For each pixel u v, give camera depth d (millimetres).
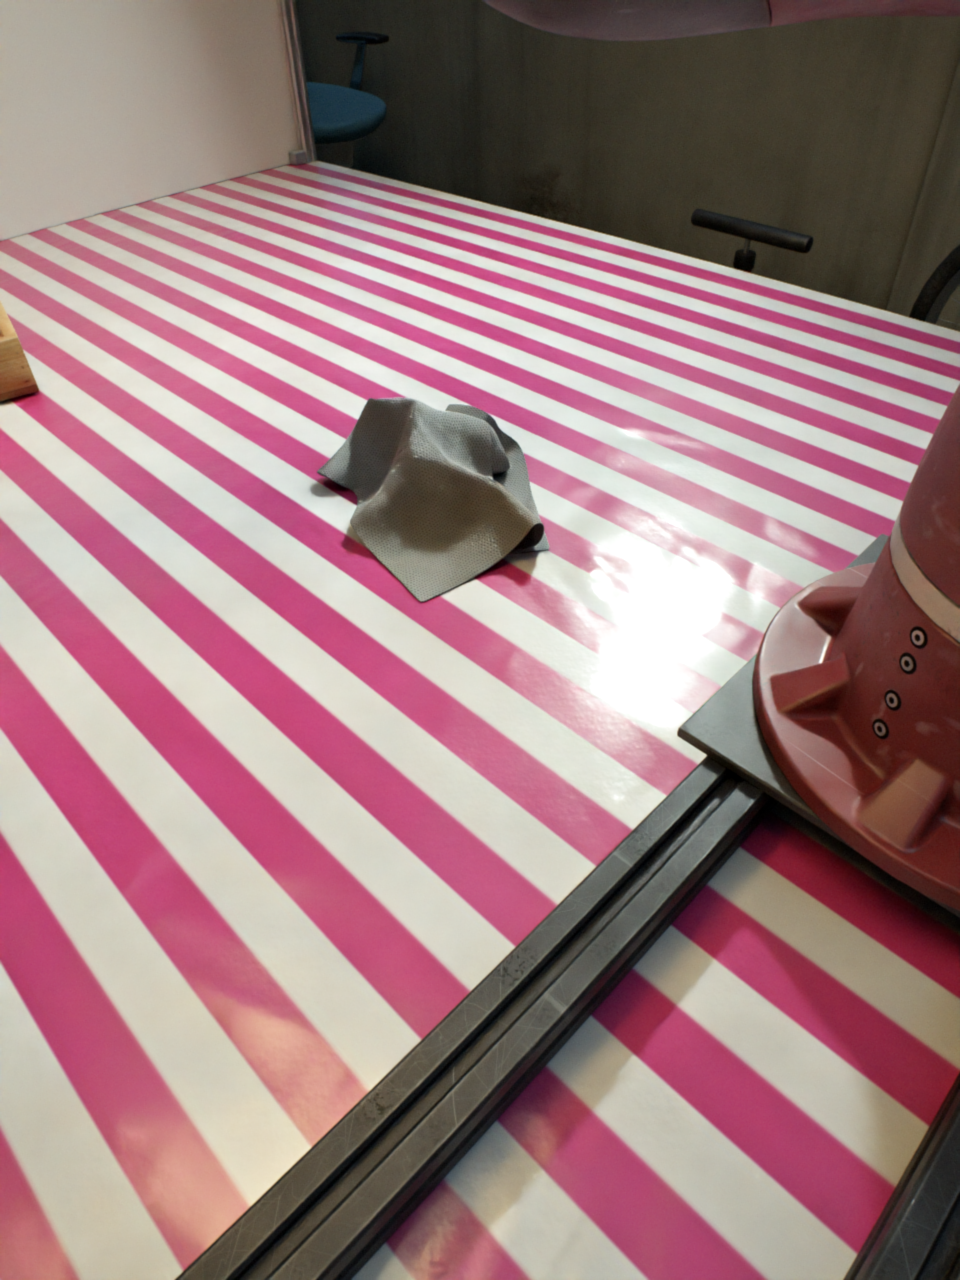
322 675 444
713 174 2334
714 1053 296
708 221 1495
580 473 582
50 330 806
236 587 501
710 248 2458
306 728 417
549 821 372
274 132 1213
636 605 478
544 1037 274
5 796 390
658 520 538
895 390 661
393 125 3160
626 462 591
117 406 681
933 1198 235
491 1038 279
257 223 1036
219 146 1166
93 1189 270
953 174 1877
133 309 838
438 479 521
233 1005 315
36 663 457
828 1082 288
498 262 901
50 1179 272
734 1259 251
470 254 923
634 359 714
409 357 730
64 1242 258
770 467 581
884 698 319
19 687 444
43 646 467
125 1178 272
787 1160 270
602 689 430
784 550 511
